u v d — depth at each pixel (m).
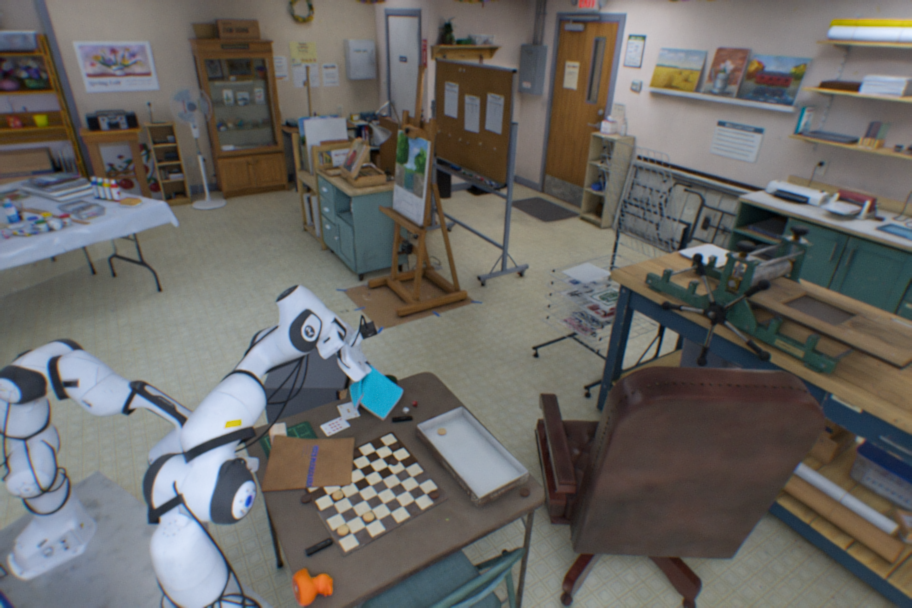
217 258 4.930
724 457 1.485
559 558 2.273
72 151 5.826
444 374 3.418
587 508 1.676
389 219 4.437
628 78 5.441
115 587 1.525
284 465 1.747
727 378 1.393
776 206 3.824
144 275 4.584
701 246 3.013
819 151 4.102
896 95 3.449
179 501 0.964
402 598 1.630
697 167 5.009
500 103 4.098
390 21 6.587
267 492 1.653
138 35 5.710
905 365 1.790
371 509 1.602
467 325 3.964
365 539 1.510
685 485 1.573
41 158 5.524
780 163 4.366
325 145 4.754
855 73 3.792
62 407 3.056
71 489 1.599
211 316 3.998
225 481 0.977
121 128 5.590
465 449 1.829
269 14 6.269
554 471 1.859
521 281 4.644
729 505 1.631
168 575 0.960
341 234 4.580
